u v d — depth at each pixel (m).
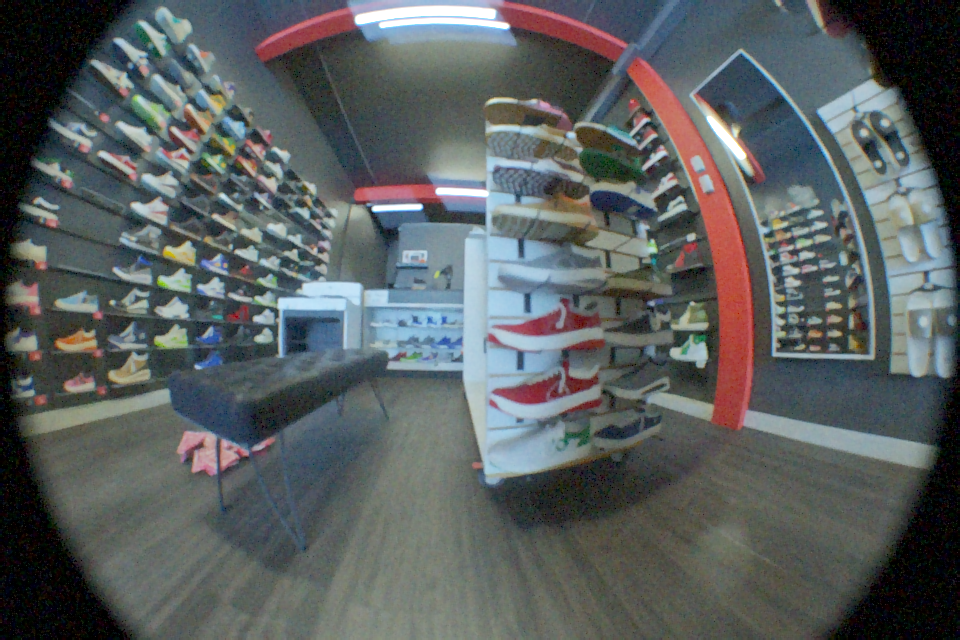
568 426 0.553
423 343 2.574
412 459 0.804
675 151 0.951
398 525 0.425
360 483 0.583
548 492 0.593
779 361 0.435
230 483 0.298
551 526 0.432
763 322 0.554
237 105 0.500
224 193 0.878
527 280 0.474
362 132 2.262
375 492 0.553
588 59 1.122
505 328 0.474
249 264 1.418
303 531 0.290
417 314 2.801
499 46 1.141
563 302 0.516
